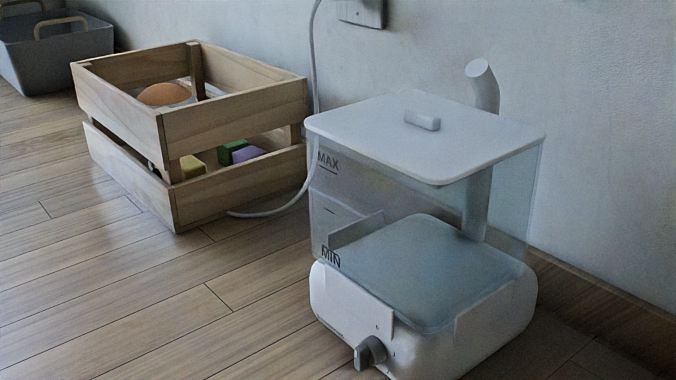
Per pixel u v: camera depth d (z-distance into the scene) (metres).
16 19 1.556
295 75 0.848
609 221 0.564
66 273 0.717
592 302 0.593
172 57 1.047
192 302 0.664
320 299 0.585
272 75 0.895
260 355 0.588
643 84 0.498
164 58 1.038
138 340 0.609
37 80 1.331
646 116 0.504
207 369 0.571
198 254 0.751
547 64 0.565
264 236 0.787
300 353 0.590
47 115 1.224
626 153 0.529
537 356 0.579
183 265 0.729
